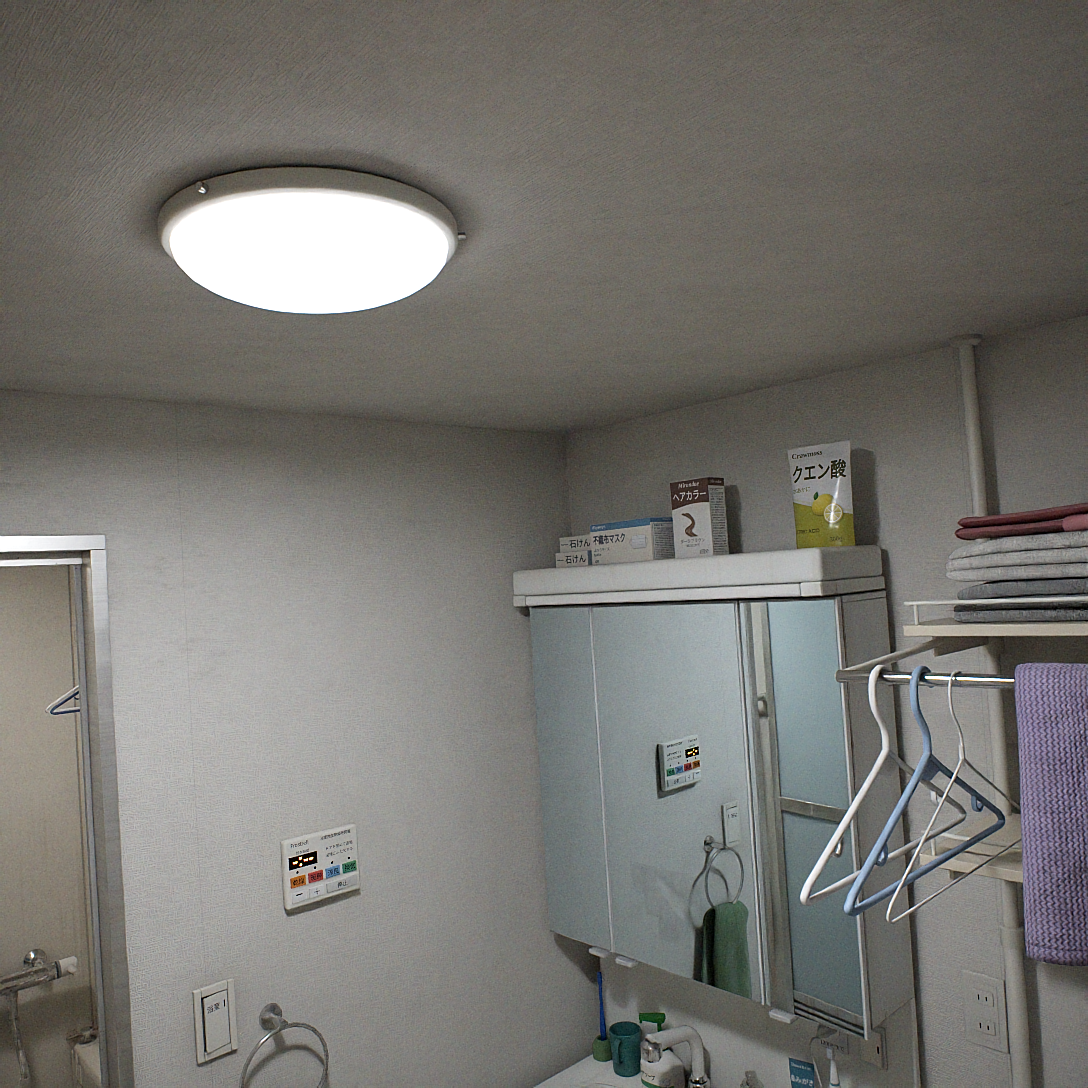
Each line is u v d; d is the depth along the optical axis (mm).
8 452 1377
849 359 1560
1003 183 847
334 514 1750
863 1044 1592
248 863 1585
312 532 1716
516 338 1291
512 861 1984
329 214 739
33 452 1401
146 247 871
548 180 784
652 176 789
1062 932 903
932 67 636
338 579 1746
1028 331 1414
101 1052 1444
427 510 1898
